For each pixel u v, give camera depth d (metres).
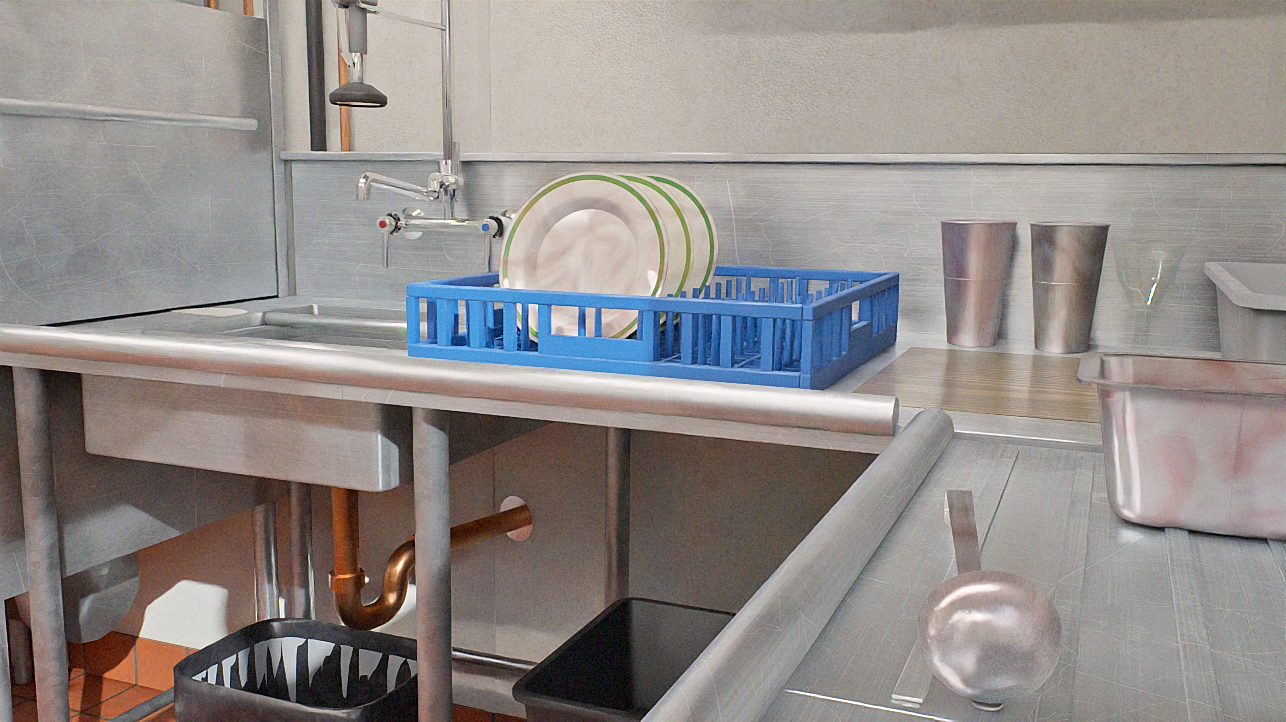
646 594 1.992
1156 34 1.567
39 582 1.614
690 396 1.127
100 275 1.755
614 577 1.881
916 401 1.182
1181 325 1.581
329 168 2.092
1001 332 1.675
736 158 1.764
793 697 0.501
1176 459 0.732
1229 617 0.601
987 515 0.773
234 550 2.346
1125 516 0.761
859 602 0.615
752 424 1.124
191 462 1.517
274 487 2.155
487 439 1.633
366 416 1.397
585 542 2.024
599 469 1.993
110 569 2.011
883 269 1.728
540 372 1.197
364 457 1.406
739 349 1.389
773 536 1.885
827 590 0.584
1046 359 1.478
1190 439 0.725
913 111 1.704
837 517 0.682
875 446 1.079
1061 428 1.063
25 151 1.621
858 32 1.719
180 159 1.887
